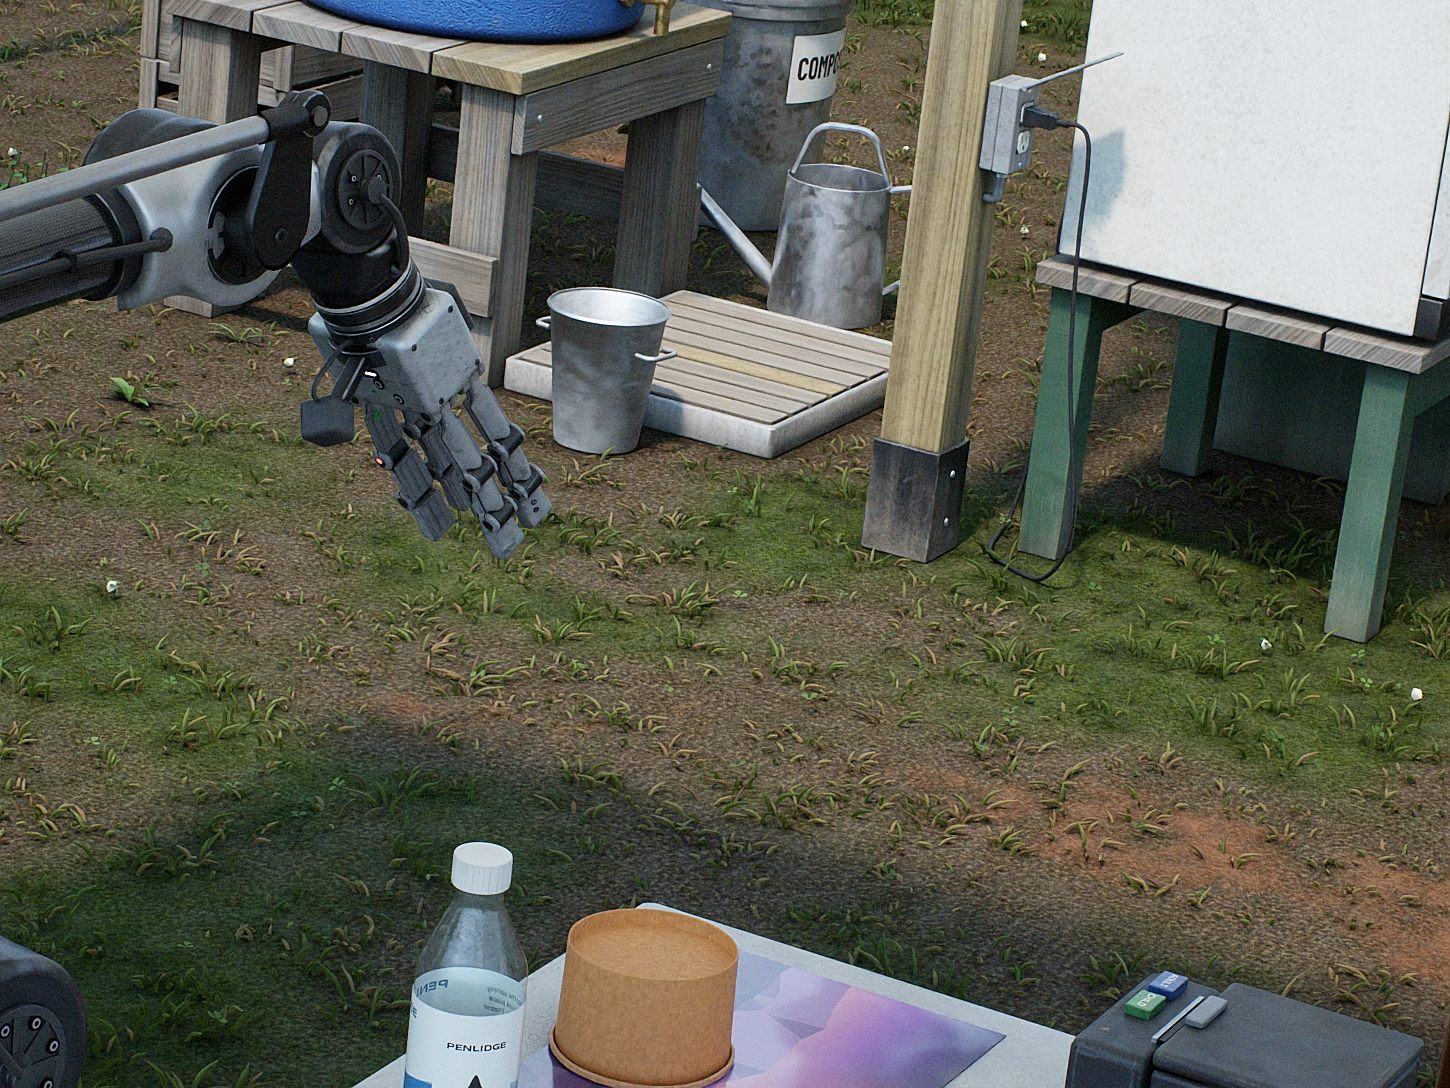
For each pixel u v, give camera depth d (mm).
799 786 5152
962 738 5356
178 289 2393
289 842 4826
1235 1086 2472
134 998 4406
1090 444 6601
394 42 6417
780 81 7482
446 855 4840
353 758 5080
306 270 2535
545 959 4561
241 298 2425
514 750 5160
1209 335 6430
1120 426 6709
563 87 6447
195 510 5854
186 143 2296
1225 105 5771
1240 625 5882
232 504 5894
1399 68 5646
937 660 5618
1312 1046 2520
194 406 6287
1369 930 4929
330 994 4466
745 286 7239
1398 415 5762
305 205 2406
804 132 7556
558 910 4731
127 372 6406
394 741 5144
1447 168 5651
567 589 5719
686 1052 2654
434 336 2546
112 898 4631
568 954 2672
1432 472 6489
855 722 5373
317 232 2465
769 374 6582
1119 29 5816
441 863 4817
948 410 5929
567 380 6246
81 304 6712
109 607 5465
